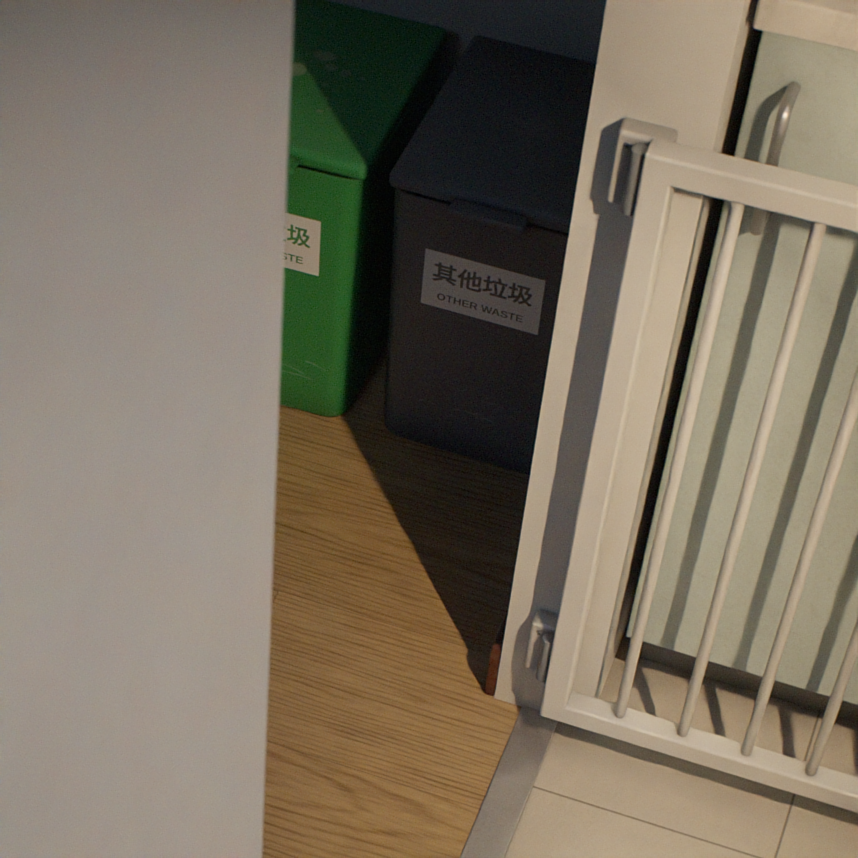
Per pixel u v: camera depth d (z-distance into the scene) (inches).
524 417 97.00
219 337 24.81
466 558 96.51
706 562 83.69
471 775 89.08
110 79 19.35
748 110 69.03
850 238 70.98
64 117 18.62
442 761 89.52
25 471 20.28
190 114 21.62
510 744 89.93
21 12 17.17
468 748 89.94
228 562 28.16
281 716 90.95
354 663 92.75
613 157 69.30
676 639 87.32
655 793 88.55
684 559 84.01
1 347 18.84
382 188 94.16
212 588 27.80
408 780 88.91
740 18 65.09
